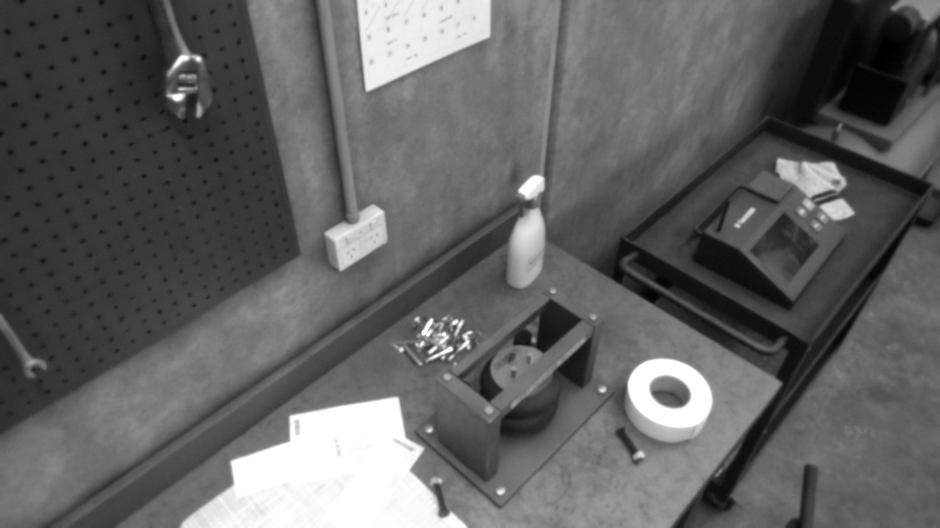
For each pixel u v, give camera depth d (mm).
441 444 1304
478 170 1534
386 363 1453
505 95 1471
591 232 2159
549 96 1630
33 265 874
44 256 879
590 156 1900
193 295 1087
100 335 998
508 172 1630
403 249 1473
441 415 1238
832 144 2127
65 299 929
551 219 1913
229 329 1210
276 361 1346
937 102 2803
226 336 1213
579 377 1383
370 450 1304
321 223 1249
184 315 1094
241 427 1314
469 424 1174
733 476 1970
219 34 905
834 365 2599
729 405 1389
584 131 1805
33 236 856
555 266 1667
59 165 837
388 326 1516
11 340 863
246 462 1286
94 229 911
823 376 2562
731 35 2209
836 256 1840
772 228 1774
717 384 1425
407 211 1418
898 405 2475
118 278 973
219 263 1094
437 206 1487
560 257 1689
